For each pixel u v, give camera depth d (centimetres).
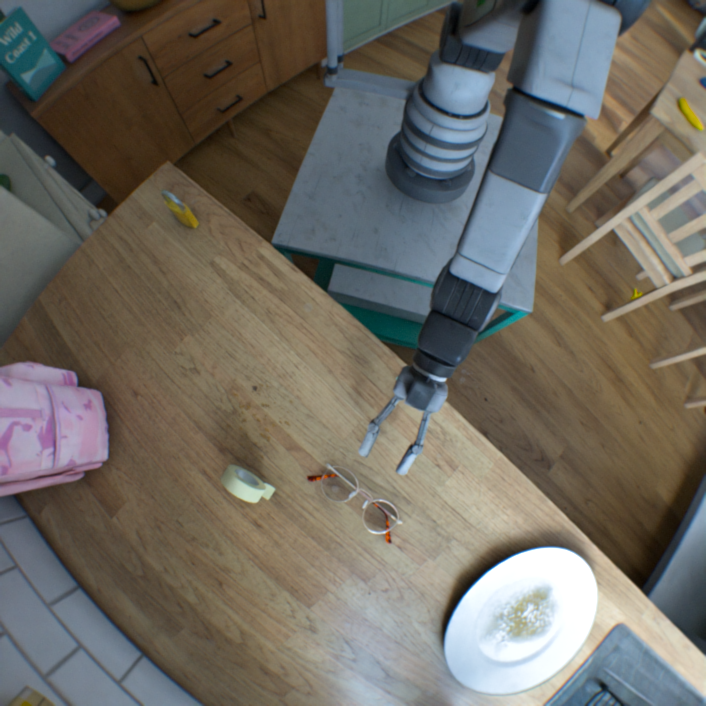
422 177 65.3
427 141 54.0
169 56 91.0
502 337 139.2
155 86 97.1
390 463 43.1
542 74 14.2
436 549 41.1
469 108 46.4
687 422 132.1
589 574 37.9
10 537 34.7
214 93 120.2
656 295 107.7
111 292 47.0
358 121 73.3
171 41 86.5
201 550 40.9
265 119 158.9
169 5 76.9
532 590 39.3
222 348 45.5
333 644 38.7
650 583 100.9
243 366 45.1
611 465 129.4
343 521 41.9
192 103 116.2
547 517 41.6
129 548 40.7
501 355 137.9
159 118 110.1
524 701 36.1
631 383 135.8
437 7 180.1
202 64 103.8
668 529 122.8
